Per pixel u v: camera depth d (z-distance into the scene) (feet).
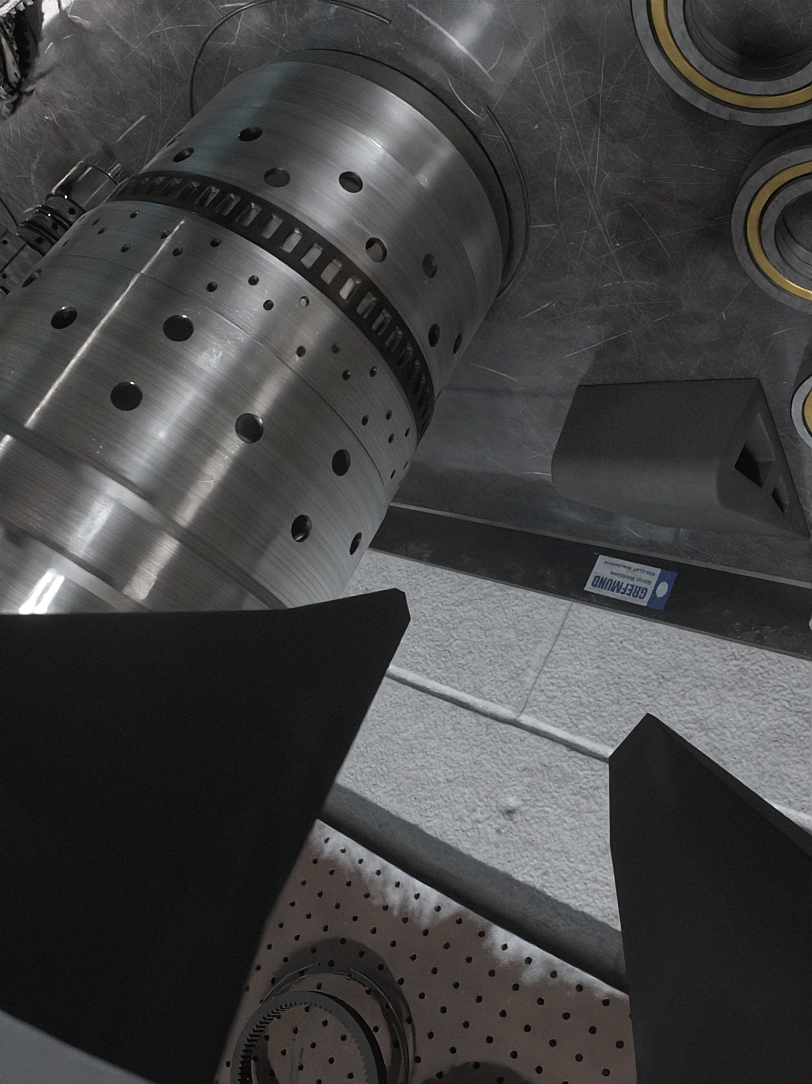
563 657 2.426
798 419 1.422
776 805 1.835
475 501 2.774
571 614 2.504
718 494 1.435
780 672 2.029
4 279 1.587
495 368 1.946
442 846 2.258
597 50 1.022
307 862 2.350
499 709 2.453
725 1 0.846
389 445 1.196
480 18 1.064
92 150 1.892
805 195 1.056
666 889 0.253
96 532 0.847
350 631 0.200
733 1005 0.198
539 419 2.060
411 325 1.197
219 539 0.950
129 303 0.947
